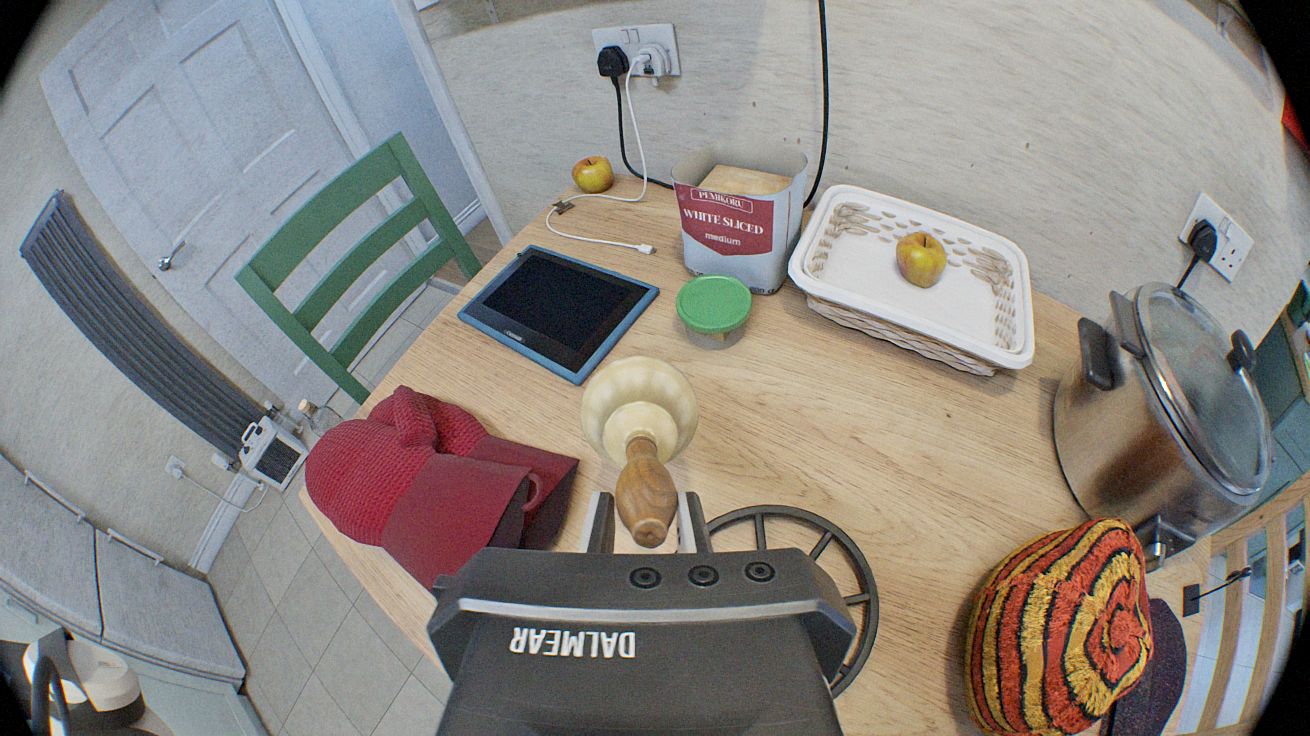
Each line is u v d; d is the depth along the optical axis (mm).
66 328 491
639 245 612
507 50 642
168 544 1013
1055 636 152
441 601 105
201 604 972
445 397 516
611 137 722
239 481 1353
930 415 390
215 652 831
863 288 495
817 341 467
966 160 415
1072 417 293
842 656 98
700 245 498
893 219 499
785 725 63
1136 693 132
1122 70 169
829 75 440
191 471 1127
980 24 267
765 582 101
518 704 68
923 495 348
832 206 507
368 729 847
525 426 471
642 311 530
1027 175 368
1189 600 152
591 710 68
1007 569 235
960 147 407
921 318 376
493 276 636
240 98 816
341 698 905
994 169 396
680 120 623
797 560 108
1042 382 375
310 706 880
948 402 393
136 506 861
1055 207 366
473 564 108
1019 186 387
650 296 535
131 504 837
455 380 529
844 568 330
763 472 395
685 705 70
